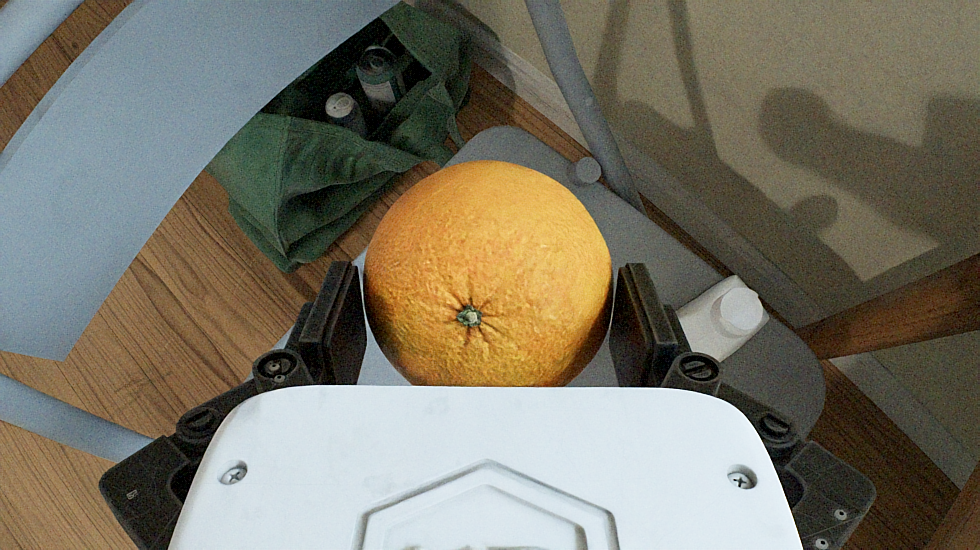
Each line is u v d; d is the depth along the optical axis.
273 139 0.753
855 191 0.594
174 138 0.305
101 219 0.289
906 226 0.564
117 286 0.982
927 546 0.247
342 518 0.084
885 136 0.503
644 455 0.094
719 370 0.132
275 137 0.753
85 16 1.147
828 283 0.766
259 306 0.960
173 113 0.292
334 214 0.888
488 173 0.163
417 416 0.102
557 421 0.101
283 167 0.767
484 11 0.909
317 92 0.984
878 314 0.525
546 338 0.152
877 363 0.798
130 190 0.297
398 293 0.156
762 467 0.092
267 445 0.097
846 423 0.865
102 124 0.255
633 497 0.087
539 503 0.086
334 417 0.102
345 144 0.823
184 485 0.119
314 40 0.339
